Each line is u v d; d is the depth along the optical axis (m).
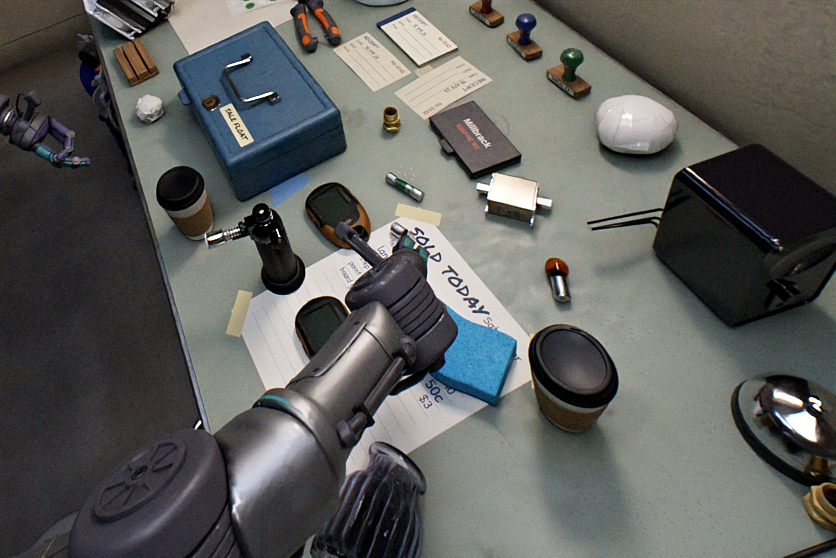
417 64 1.042
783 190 0.633
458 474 0.659
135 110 1.126
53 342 1.690
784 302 0.684
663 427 0.655
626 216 0.753
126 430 1.498
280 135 0.891
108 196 1.985
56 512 1.425
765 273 0.636
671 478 0.630
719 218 0.638
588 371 0.602
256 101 0.950
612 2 0.948
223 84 0.993
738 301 0.665
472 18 1.095
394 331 0.453
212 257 0.882
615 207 0.811
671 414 0.661
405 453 0.679
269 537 0.344
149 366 1.584
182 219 0.853
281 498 0.351
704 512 0.612
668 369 0.686
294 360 0.763
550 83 0.963
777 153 0.814
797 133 0.779
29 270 1.864
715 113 0.868
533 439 0.666
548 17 1.058
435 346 0.467
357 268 0.823
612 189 0.828
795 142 0.786
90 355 1.640
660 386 0.678
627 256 0.768
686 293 0.731
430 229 0.839
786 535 0.596
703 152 0.840
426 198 0.872
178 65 1.048
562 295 0.736
